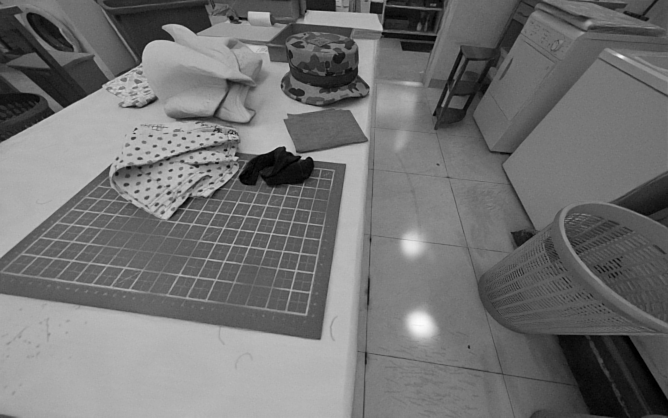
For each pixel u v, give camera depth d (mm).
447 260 1191
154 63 413
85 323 238
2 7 943
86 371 213
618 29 1121
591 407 816
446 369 888
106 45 2228
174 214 327
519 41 1601
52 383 206
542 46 1382
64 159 400
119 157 351
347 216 341
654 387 765
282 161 350
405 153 1770
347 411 203
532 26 1489
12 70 2493
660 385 737
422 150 1803
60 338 229
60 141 432
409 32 3665
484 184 1574
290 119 495
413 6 3445
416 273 1139
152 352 224
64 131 453
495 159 1760
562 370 899
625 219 731
